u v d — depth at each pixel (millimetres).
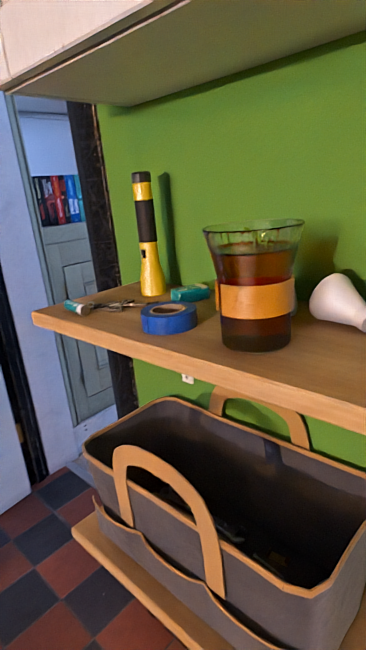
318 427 535
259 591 397
